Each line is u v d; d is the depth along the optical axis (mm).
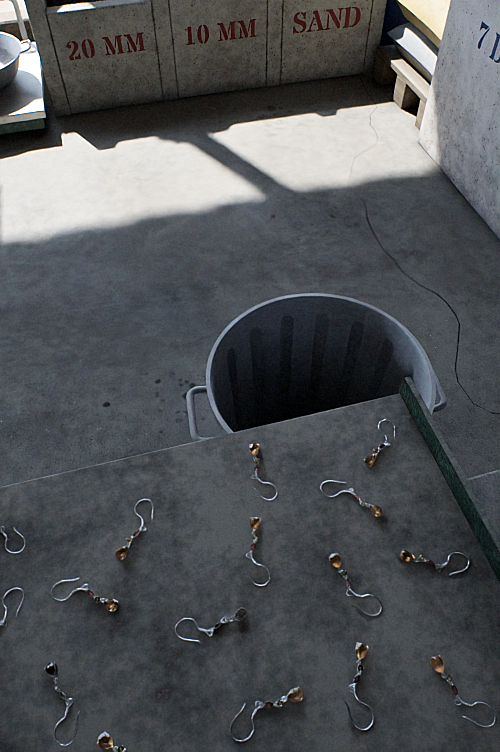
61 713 347
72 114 2198
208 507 430
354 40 2265
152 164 1981
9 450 1288
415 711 347
